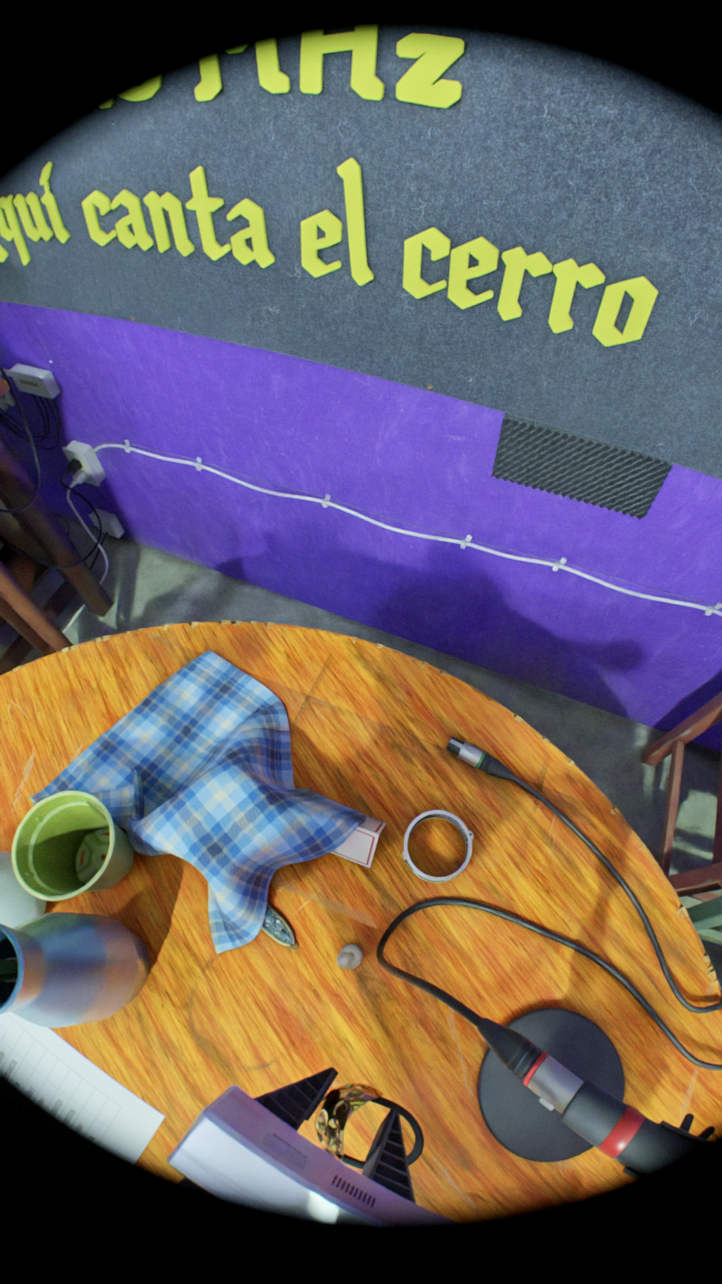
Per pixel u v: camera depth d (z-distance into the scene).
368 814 0.529
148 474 1.319
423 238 0.618
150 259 0.774
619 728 1.394
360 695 0.599
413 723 0.584
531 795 0.547
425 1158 0.374
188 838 0.424
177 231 0.714
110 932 0.386
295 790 0.521
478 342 0.712
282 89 0.514
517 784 0.553
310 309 0.761
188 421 1.100
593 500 0.865
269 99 0.532
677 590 0.975
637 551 0.937
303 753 0.560
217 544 1.475
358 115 0.525
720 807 0.898
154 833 0.433
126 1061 0.398
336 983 0.447
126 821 0.497
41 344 1.057
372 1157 0.210
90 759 0.540
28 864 0.419
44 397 1.210
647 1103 0.397
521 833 0.526
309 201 0.628
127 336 0.959
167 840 0.429
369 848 0.481
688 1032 0.430
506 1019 0.436
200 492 1.299
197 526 1.437
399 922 0.469
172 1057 0.405
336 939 0.467
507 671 1.445
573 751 1.354
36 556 1.257
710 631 1.026
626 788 1.307
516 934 0.476
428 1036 0.427
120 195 0.687
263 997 0.437
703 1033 0.429
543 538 0.999
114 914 0.464
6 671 1.237
